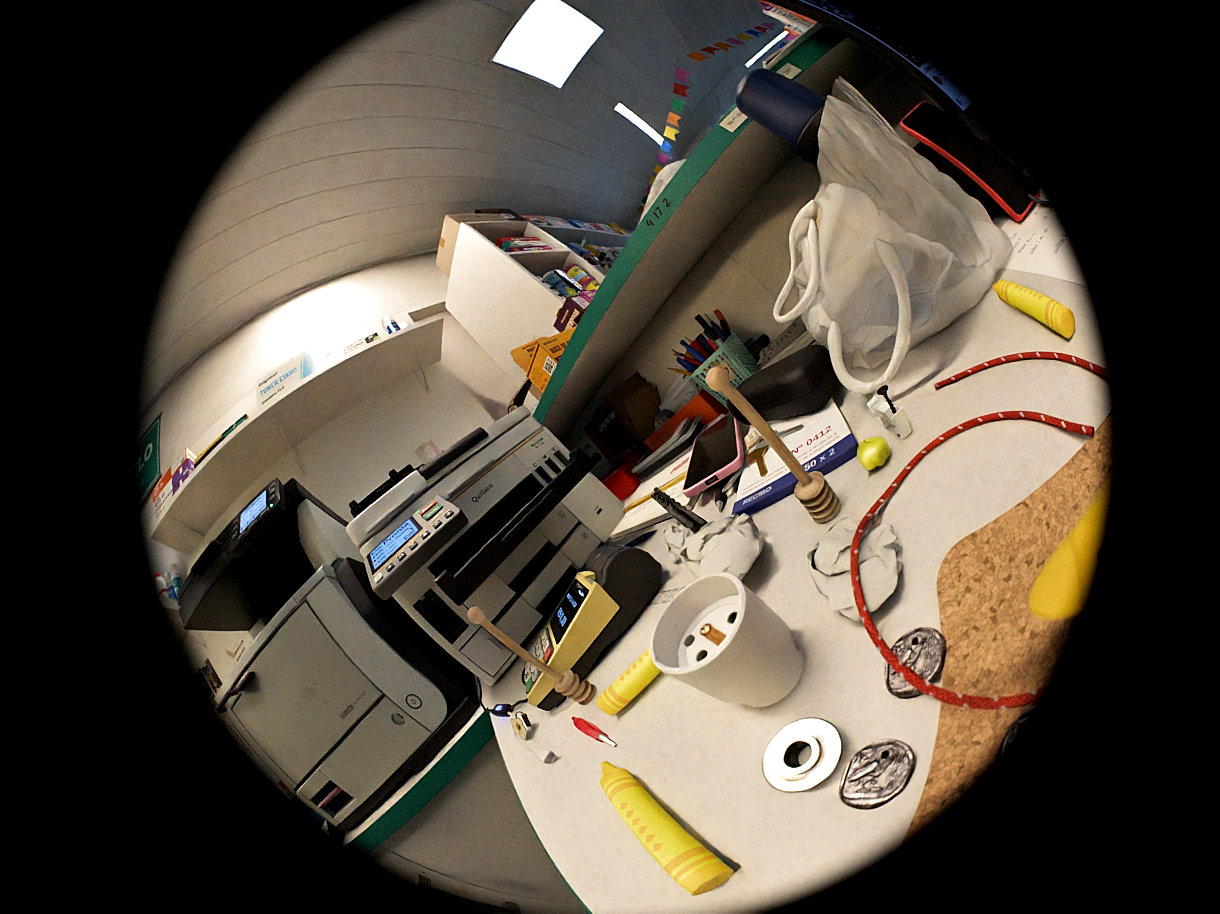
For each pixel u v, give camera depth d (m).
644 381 0.715
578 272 1.041
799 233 0.202
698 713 0.086
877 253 0.095
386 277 1.091
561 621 0.206
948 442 0.072
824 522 0.126
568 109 0.979
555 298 0.812
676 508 0.311
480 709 0.216
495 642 0.292
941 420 0.082
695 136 1.912
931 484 0.073
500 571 0.351
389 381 0.856
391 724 0.139
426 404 0.939
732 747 0.058
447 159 0.850
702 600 0.102
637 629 0.189
